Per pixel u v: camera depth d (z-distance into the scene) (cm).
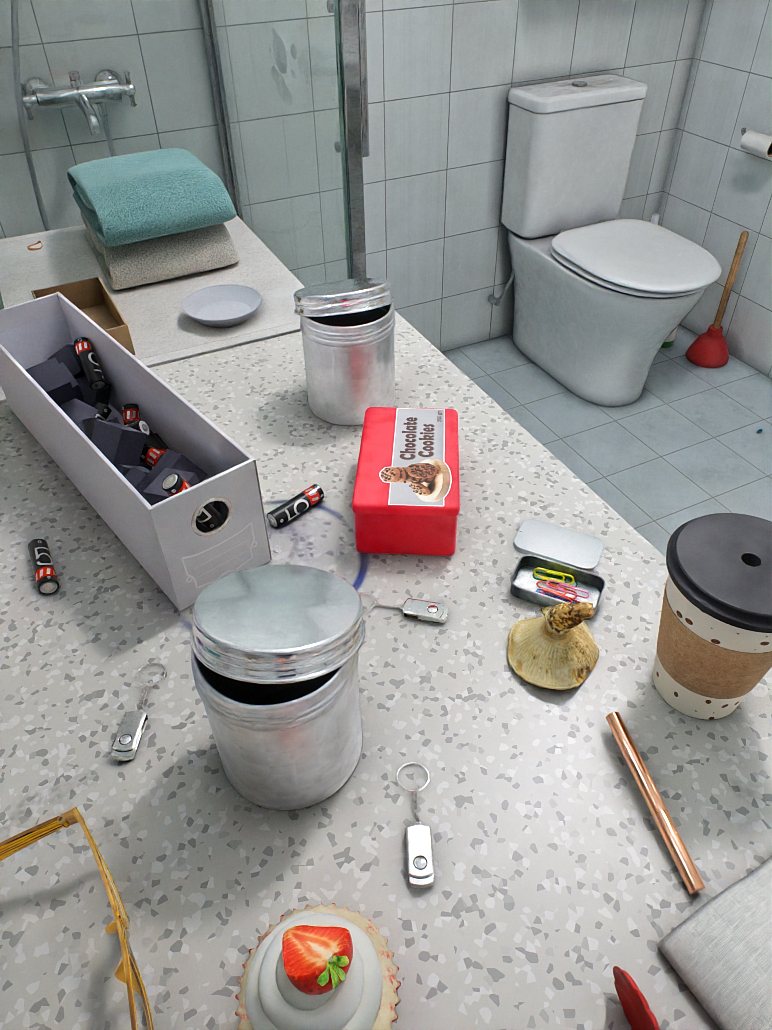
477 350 256.3
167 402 57.5
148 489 49.7
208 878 38.5
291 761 37.6
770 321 233.9
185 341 80.7
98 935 36.5
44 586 52.7
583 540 56.1
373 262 222.9
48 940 36.4
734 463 207.8
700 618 39.1
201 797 41.8
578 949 35.8
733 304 244.6
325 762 39.0
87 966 35.5
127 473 54.2
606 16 209.2
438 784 42.2
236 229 104.5
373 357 64.3
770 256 226.9
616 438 217.2
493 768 42.8
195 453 57.8
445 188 218.9
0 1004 34.4
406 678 47.6
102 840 40.0
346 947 29.1
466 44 196.4
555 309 224.6
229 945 36.1
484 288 247.5
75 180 90.2
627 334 206.3
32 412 62.7
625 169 221.8
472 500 60.5
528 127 203.9
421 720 45.3
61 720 45.6
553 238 214.8
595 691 46.7
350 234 126.9
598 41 212.7
